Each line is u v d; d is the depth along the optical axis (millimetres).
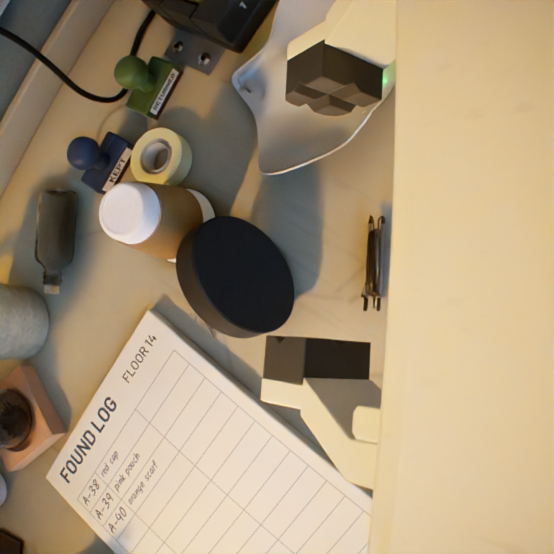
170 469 504
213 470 489
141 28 566
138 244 444
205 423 496
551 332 65
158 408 513
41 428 551
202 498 491
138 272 548
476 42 78
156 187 447
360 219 476
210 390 496
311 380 118
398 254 88
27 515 580
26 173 614
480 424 71
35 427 566
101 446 533
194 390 502
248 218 512
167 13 510
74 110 597
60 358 575
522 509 64
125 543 516
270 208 505
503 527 66
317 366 120
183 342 509
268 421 475
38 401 559
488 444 70
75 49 591
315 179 492
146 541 508
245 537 474
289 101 139
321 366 121
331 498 451
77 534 554
